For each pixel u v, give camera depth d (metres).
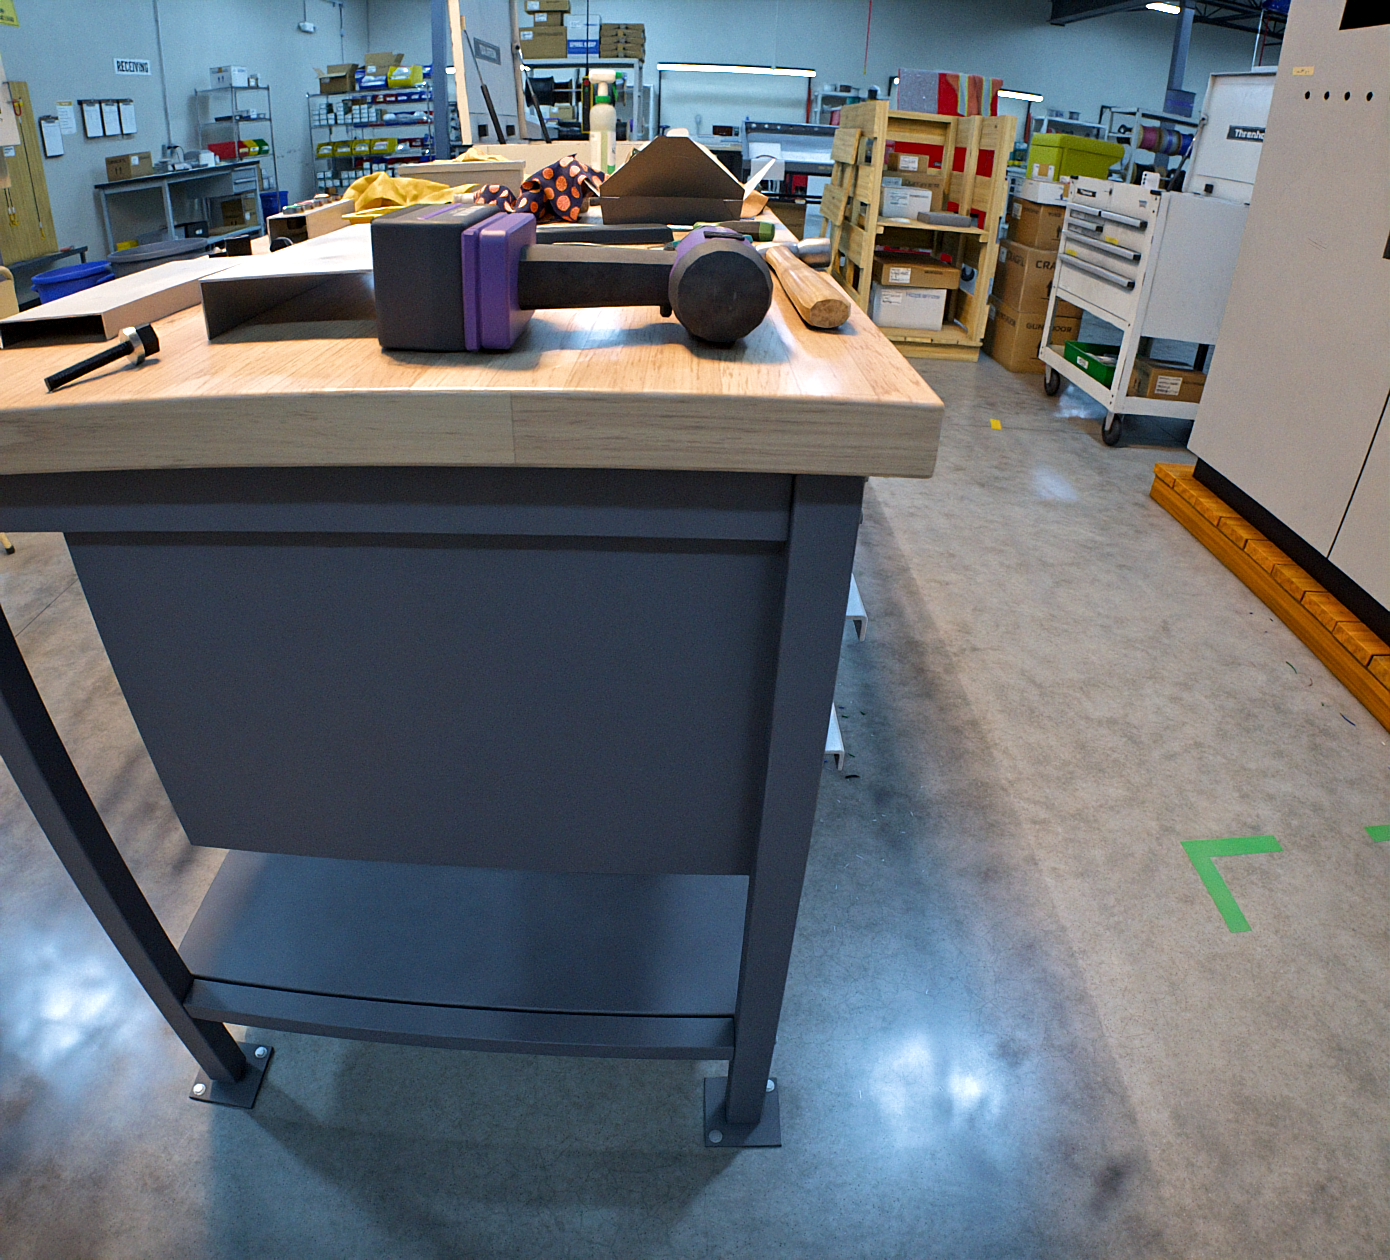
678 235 0.974
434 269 0.434
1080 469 2.795
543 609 0.544
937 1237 0.786
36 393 0.414
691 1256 0.768
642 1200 0.820
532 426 0.415
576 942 0.899
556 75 11.650
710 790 0.635
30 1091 0.817
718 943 0.907
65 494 0.466
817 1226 0.800
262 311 0.574
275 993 0.806
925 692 1.657
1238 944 1.121
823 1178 0.849
